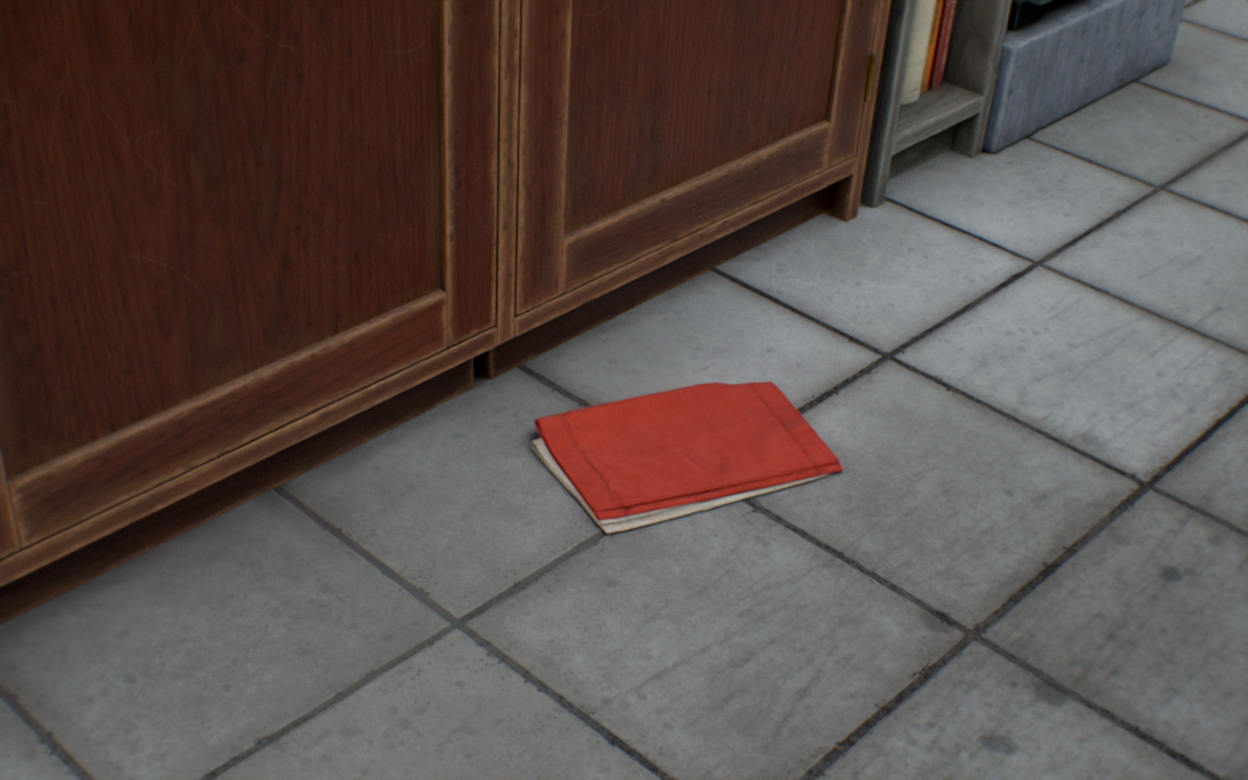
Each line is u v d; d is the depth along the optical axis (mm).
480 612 1218
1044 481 1401
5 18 950
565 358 1524
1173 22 2193
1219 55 2290
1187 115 2100
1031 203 1857
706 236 1593
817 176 1701
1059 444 1449
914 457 1420
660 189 1515
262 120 1126
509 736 1113
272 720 1114
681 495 1338
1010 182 1901
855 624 1231
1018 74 1913
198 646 1171
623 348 1544
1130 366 1569
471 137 1280
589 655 1186
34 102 988
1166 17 2168
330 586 1234
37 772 1063
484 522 1310
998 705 1166
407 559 1265
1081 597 1272
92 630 1178
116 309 1103
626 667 1177
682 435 1411
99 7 993
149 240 1099
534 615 1219
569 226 1436
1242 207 1879
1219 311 1670
